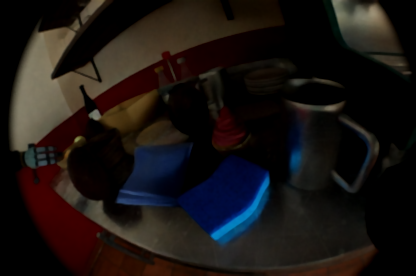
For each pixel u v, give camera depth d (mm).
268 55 519
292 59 485
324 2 145
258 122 304
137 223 173
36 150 253
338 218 101
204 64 588
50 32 530
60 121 832
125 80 689
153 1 383
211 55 563
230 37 509
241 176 171
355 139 172
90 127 477
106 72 678
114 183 271
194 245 133
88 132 475
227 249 121
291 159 146
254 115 308
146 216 183
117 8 306
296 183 152
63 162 359
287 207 141
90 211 206
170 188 215
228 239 132
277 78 359
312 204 131
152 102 589
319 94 155
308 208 129
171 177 233
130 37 556
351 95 168
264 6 414
